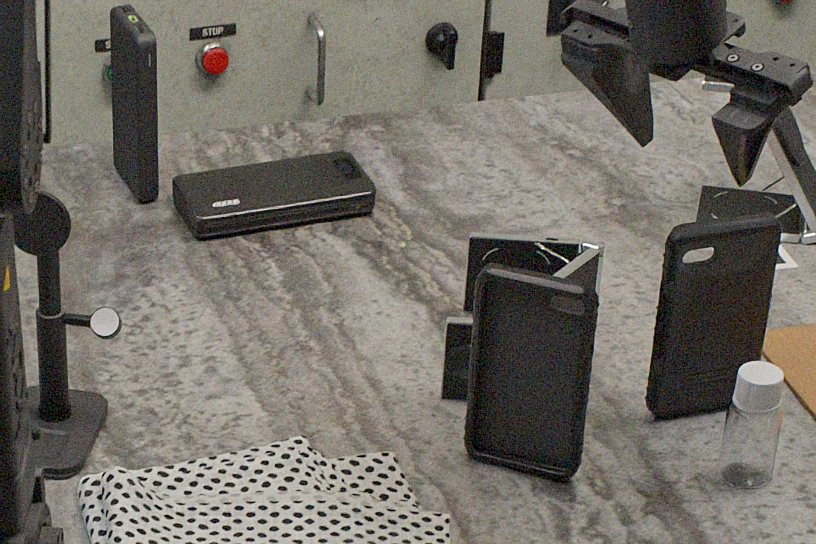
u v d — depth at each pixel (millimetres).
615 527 1500
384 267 1776
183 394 1645
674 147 1915
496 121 1964
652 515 1509
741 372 1495
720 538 1487
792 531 1490
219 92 2085
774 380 1486
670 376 1574
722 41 1391
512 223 1824
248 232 1828
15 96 1038
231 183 1842
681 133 1934
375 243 1806
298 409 1624
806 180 1777
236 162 1922
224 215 1808
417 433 1595
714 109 1967
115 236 1830
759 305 1556
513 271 1478
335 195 1825
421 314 1719
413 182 1883
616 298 1727
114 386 1656
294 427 1606
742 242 1524
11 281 1130
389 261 1783
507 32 2110
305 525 1486
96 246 1819
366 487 1538
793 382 1621
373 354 1678
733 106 1384
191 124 2097
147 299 1751
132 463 1579
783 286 1732
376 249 1799
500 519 1512
